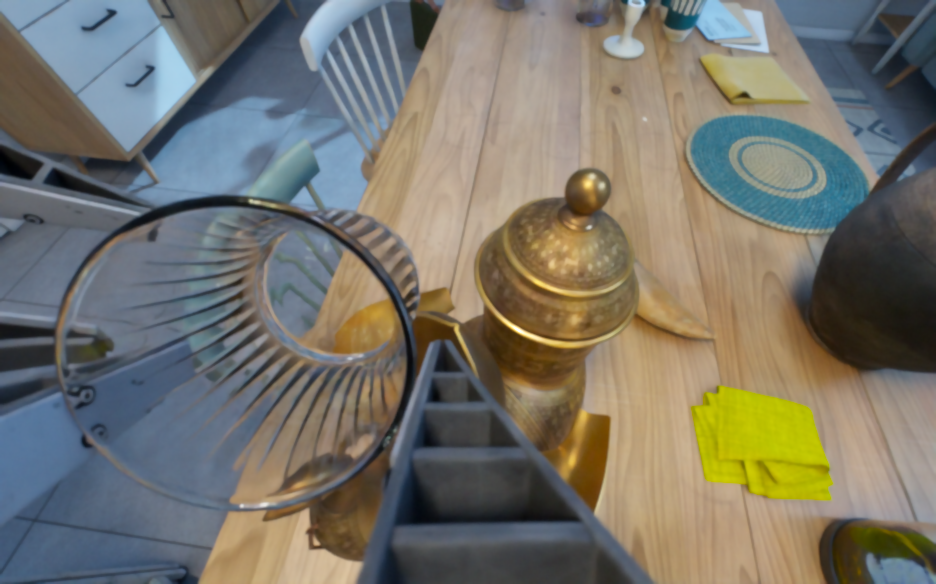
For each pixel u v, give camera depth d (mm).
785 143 742
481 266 259
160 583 855
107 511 1043
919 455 450
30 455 61
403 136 732
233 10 1977
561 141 736
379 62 1105
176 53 1659
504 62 880
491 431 62
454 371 85
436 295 358
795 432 438
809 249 612
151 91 1571
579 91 826
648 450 445
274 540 391
